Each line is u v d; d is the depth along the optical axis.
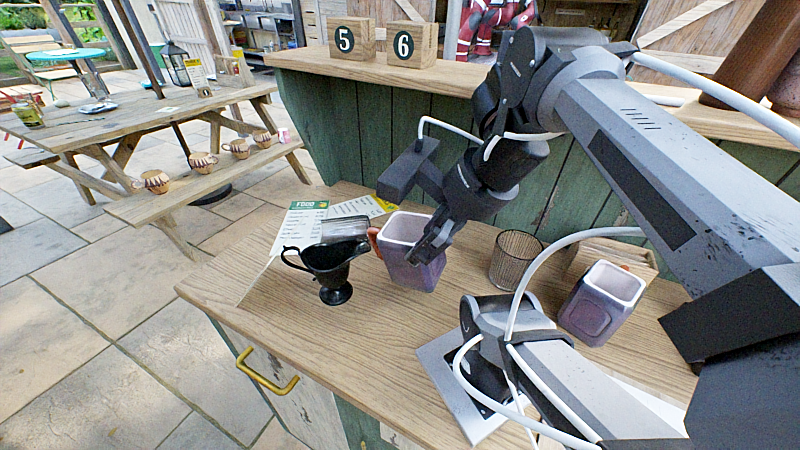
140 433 1.111
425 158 0.354
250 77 2.199
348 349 0.456
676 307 0.538
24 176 2.513
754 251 0.096
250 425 1.140
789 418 0.074
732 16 1.892
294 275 0.570
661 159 0.127
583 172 0.553
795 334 0.082
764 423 0.078
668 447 0.143
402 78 0.455
